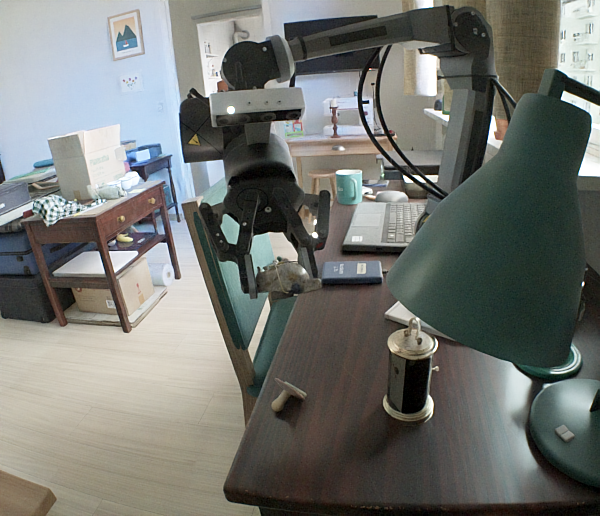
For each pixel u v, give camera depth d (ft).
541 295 0.622
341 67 9.550
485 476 1.127
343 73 9.885
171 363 5.790
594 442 1.072
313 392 1.596
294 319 2.123
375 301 2.221
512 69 1.848
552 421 1.205
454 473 1.159
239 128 1.413
